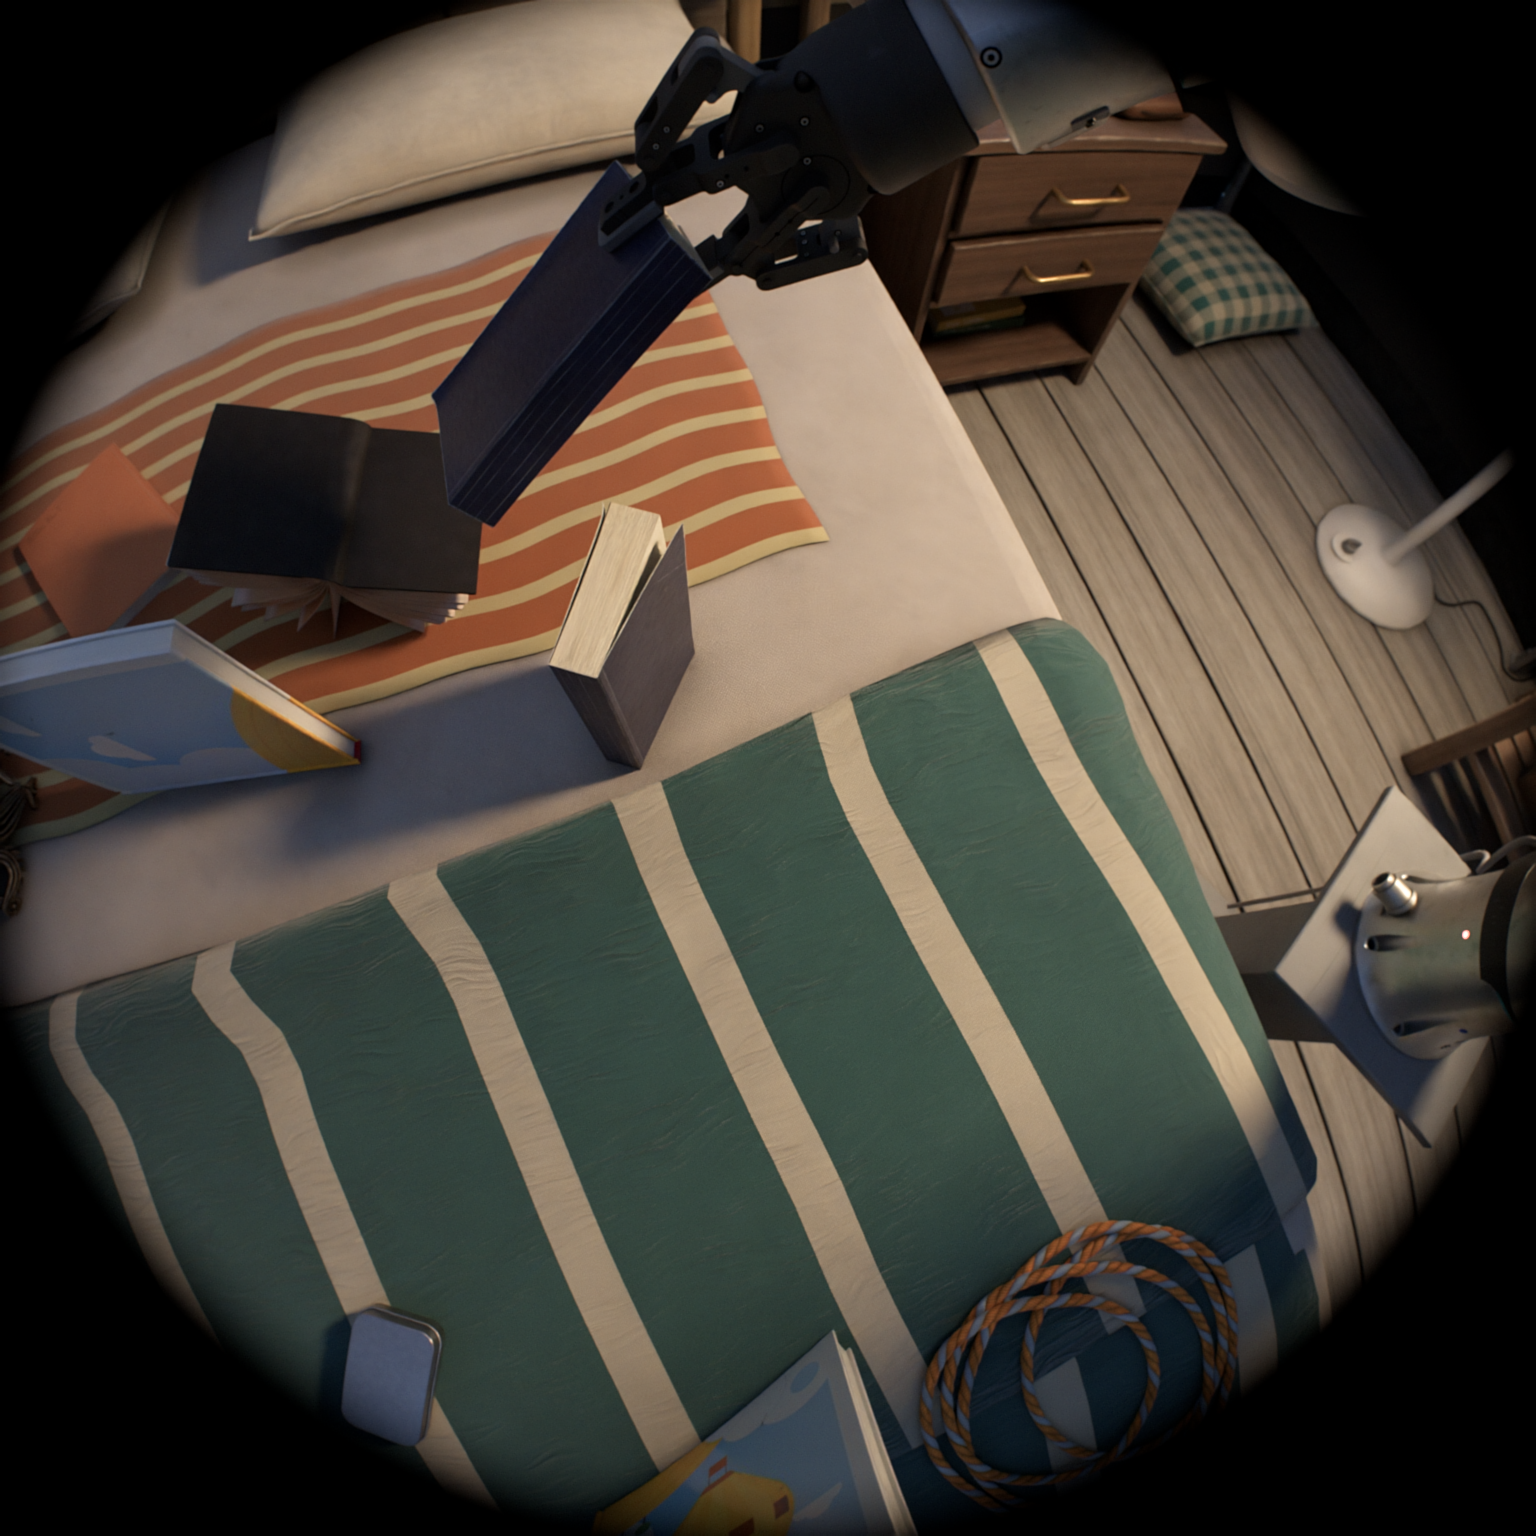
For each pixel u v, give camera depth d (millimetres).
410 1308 419
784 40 1067
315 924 450
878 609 597
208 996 438
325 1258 425
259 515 477
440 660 567
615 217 307
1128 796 548
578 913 494
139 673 347
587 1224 442
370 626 575
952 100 236
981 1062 483
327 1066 464
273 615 529
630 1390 409
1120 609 1248
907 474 643
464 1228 437
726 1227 445
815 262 339
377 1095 461
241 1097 454
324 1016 466
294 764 515
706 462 637
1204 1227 447
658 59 689
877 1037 486
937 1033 488
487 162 695
